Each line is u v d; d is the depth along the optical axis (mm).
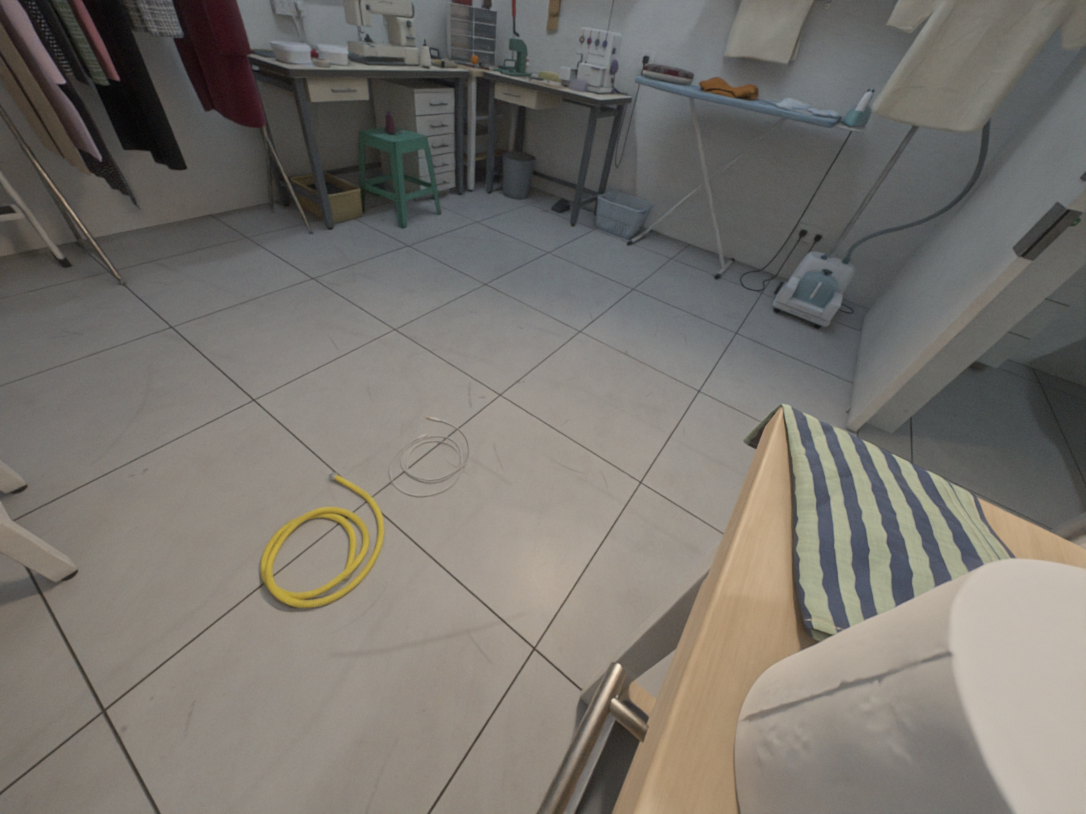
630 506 1238
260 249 2104
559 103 2762
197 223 2228
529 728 824
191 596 922
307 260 2080
